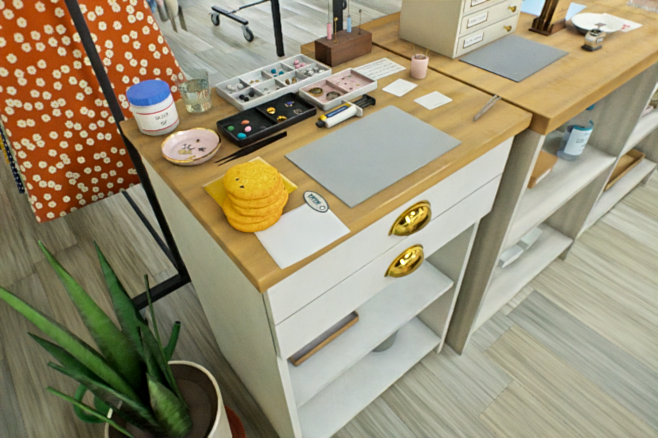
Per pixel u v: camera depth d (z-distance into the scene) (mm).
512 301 1565
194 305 1599
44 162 1110
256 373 1020
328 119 771
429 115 800
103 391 766
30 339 1516
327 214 617
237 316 859
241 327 883
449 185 766
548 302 1557
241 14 3811
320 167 692
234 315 882
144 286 1670
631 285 1597
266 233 593
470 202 867
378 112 808
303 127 785
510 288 1461
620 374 1354
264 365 876
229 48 3281
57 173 1145
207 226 617
